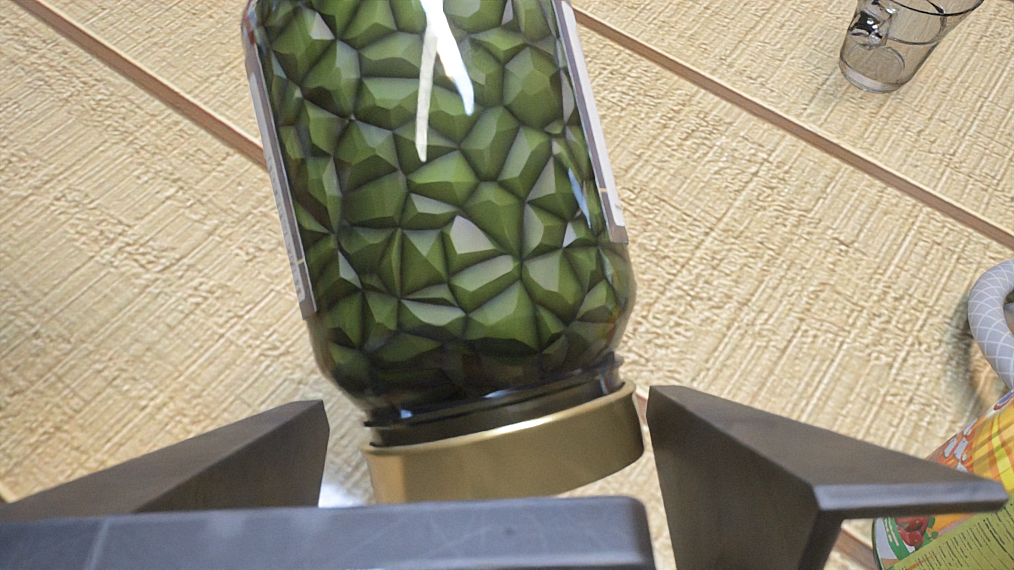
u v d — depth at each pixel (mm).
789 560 94
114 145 418
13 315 363
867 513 85
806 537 89
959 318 390
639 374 365
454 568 76
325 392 352
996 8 515
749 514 109
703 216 414
